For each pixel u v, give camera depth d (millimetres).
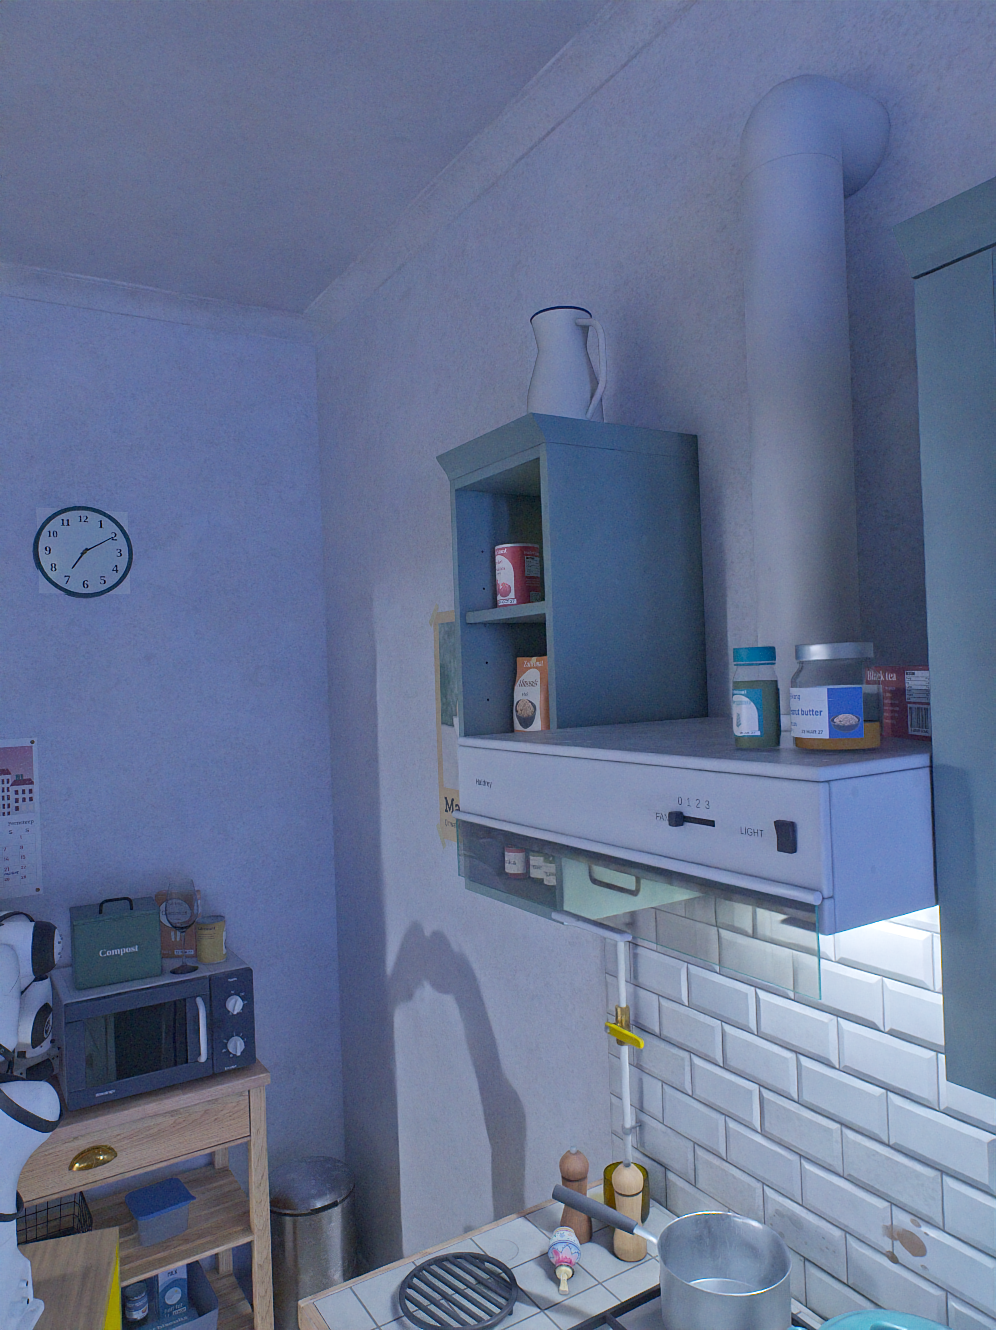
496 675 1605
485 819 1160
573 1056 1843
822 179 1114
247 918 2771
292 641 2863
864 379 1229
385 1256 2669
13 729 2456
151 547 2651
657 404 1575
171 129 1866
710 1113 1505
